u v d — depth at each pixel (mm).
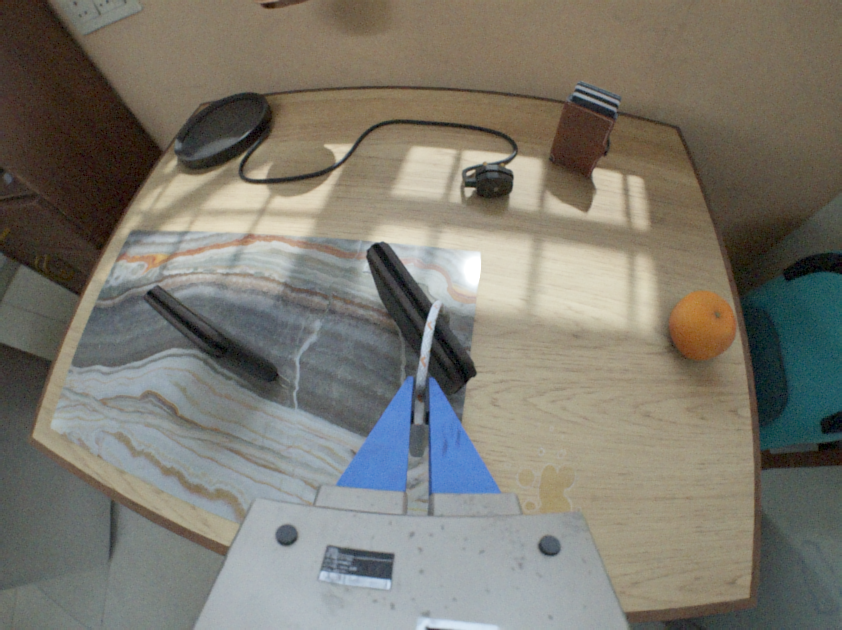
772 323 403
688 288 320
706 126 425
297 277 349
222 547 244
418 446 196
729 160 465
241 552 68
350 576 66
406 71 473
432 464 122
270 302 339
